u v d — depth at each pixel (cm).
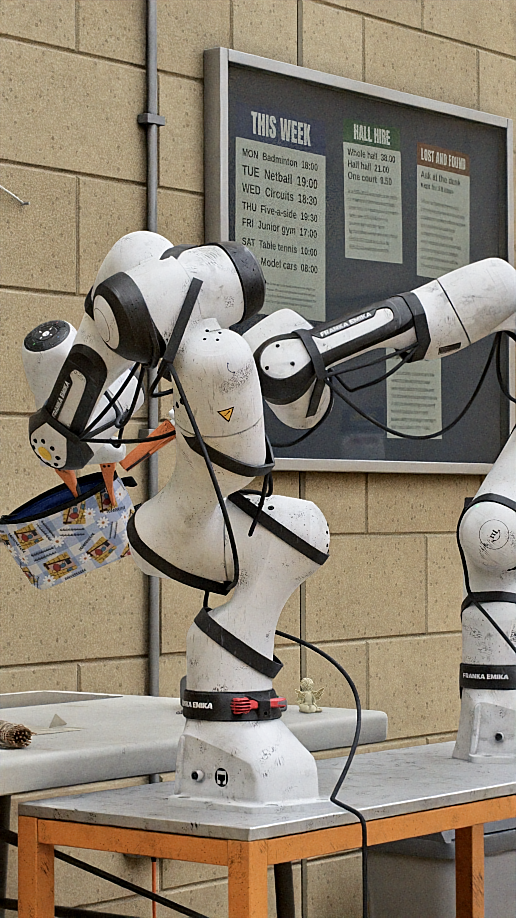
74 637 412.5
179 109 438.7
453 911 446.5
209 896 440.9
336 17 479.4
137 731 318.2
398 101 489.0
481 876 359.7
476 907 358.4
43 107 409.0
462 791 294.9
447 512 508.4
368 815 278.8
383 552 488.8
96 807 280.1
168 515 282.8
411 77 500.8
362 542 482.8
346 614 477.9
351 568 479.6
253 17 457.2
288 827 266.6
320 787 299.5
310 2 472.5
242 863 261.6
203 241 443.5
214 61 442.5
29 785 285.6
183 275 272.0
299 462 458.7
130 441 298.6
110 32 423.5
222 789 279.5
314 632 469.1
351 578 479.5
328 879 471.1
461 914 359.0
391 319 328.0
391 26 495.2
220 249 276.5
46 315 408.5
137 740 305.5
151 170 428.8
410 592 496.4
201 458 275.7
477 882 358.8
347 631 478.1
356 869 478.9
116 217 423.7
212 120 442.6
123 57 426.3
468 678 333.1
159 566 285.3
